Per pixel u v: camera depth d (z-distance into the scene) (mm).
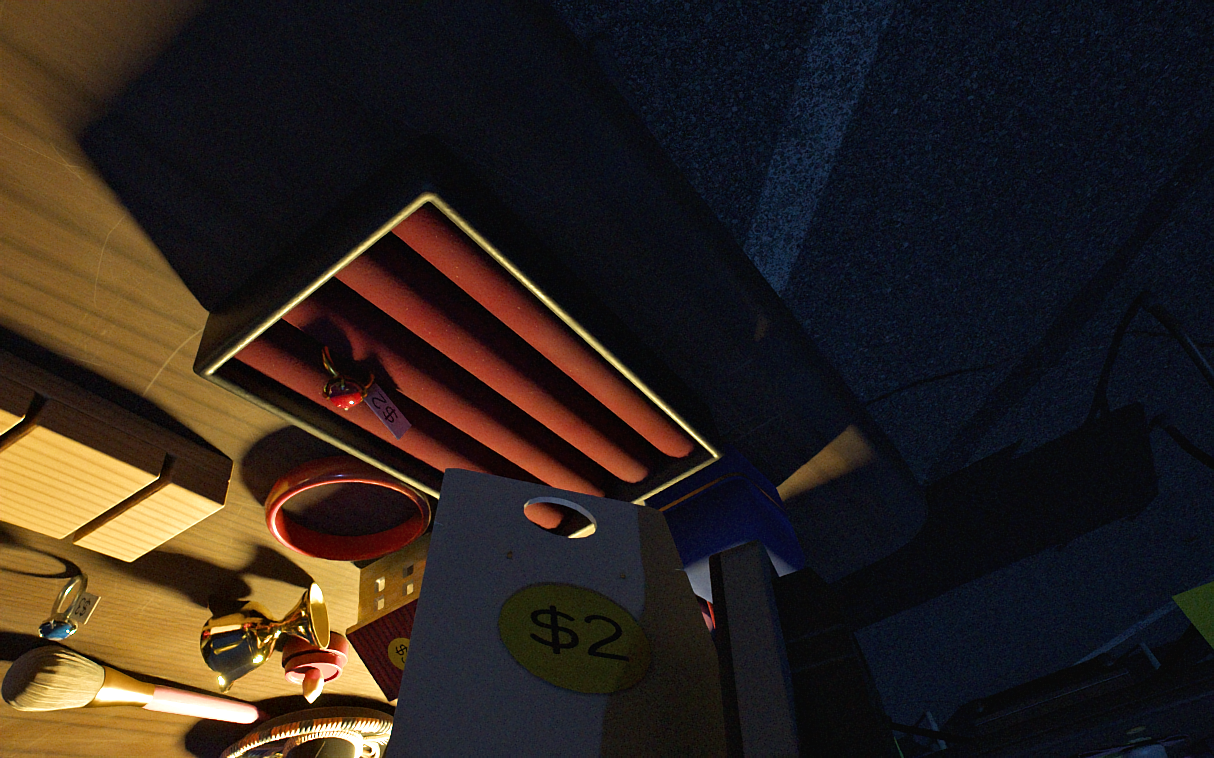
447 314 241
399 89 206
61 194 210
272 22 187
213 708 460
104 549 299
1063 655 3628
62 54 184
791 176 1147
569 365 268
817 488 420
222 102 199
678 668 97
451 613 94
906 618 2786
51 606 363
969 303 1460
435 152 210
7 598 351
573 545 120
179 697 440
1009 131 1161
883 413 1697
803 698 71
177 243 228
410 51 199
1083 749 1304
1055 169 1239
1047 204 1296
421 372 259
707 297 289
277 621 379
